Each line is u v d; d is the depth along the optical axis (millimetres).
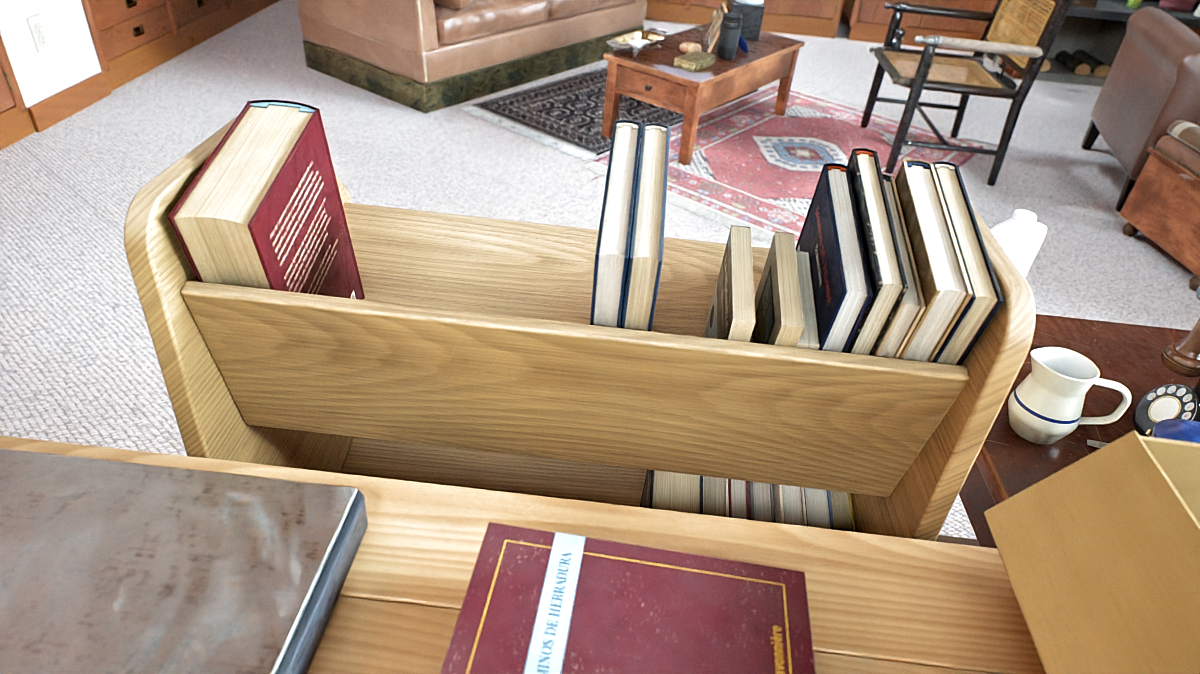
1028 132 3704
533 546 521
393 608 539
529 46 3620
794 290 625
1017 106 2941
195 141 2873
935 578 597
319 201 697
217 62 3601
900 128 3028
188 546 519
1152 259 2704
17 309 1966
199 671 450
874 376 613
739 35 3066
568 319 848
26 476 557
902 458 693
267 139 647
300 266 671
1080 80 4440
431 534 593
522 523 608
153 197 578
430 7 3076
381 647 514
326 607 514
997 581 600
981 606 579
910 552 616
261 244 594
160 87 3286
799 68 4290
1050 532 502
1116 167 3410
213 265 619
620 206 603
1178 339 1138
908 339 601
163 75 3405
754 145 3278
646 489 876
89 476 561
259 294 618
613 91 3107
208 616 479
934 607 575
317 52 3554
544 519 613
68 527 524
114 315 1977
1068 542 488
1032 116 3909
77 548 511
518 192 2743
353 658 507
